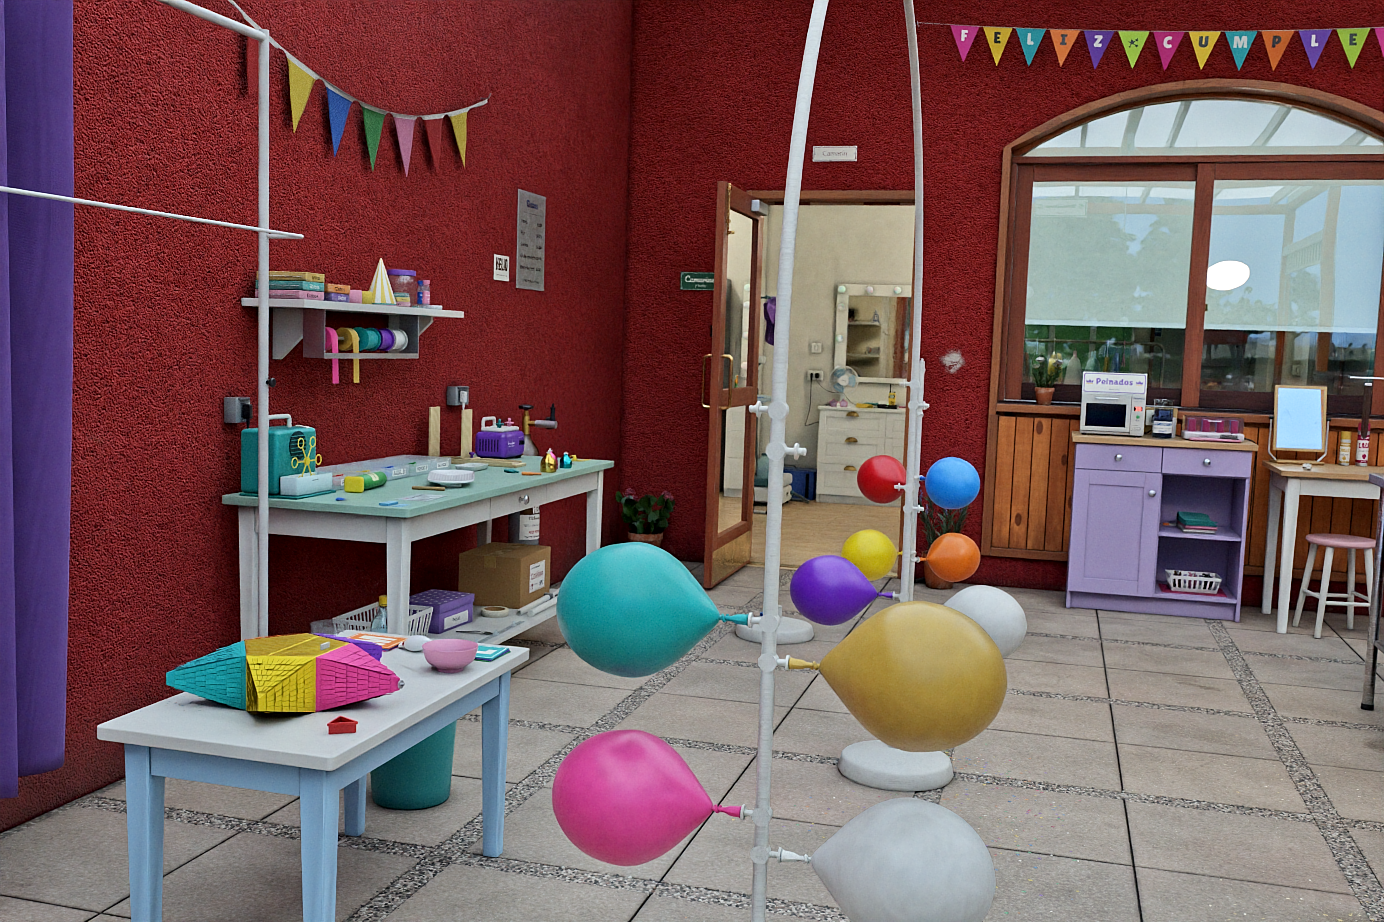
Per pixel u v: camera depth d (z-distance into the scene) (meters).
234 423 3.994
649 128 7.357
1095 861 3.241
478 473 4.750
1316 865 3.256
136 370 3.556
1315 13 6.380
